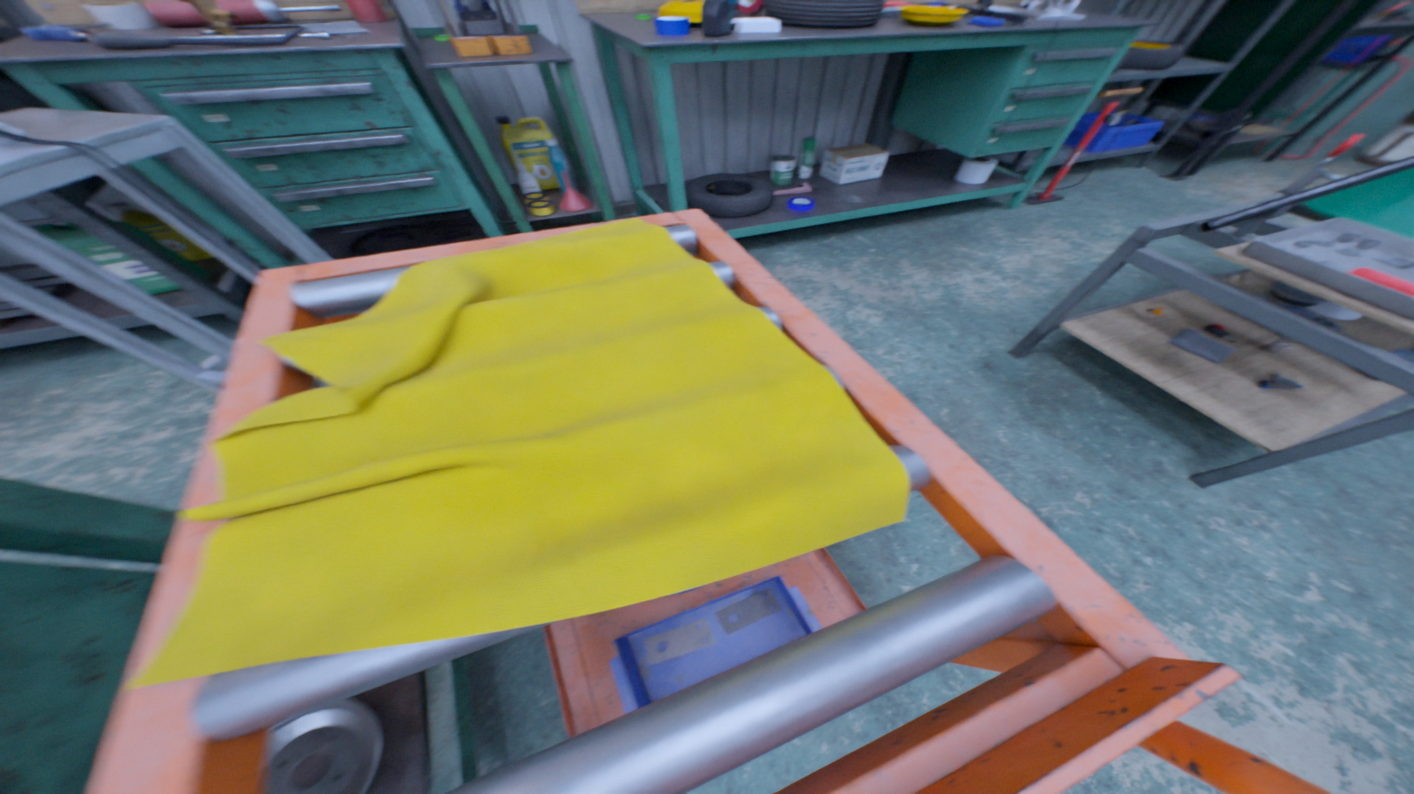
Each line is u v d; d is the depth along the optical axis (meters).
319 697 0.212
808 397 0.346
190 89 0.984
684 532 0.262
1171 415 1.317
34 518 0.331
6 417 1.220
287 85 1.027
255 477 0.294
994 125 1.741
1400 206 0.940
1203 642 0.893
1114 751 0.175
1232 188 2.535
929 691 0.826
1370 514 1.102
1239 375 1.193
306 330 0.394
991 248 1.992
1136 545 1.033
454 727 0.652
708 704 0.208
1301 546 1.040
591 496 0.309
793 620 0.734
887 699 0.816
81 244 1.188
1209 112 2.417
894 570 0.980
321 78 1.043
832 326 1.577
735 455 0.328
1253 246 0.880
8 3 1.093
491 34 1.145
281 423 0.313
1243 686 0.842
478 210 1.437
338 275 0.466
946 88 1.802
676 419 0.322
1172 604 0.943
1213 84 2.294
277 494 0.260
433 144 1.234
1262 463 1.010
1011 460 1.192
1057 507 1.097
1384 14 2.197
